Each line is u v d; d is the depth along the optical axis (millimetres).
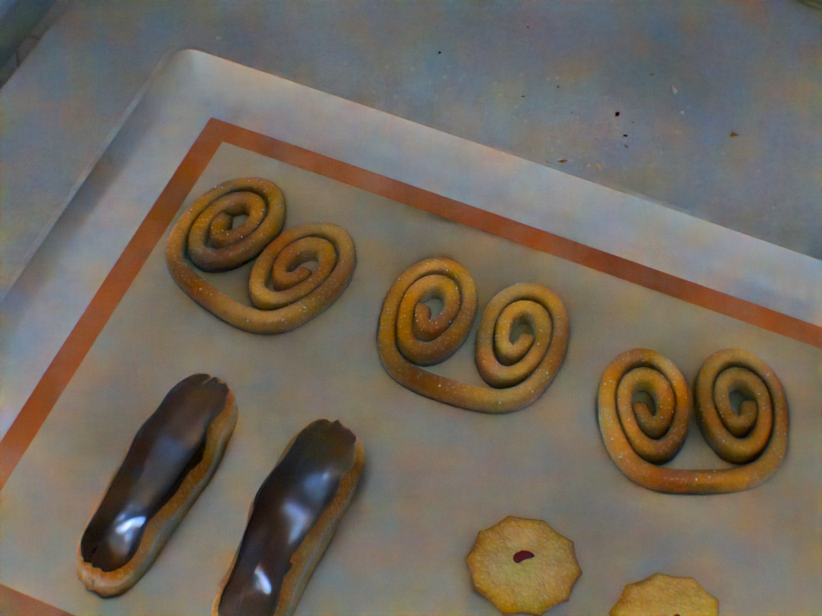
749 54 1109
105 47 1086
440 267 976
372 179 1027
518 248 1002
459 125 1062
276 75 1049
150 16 1104
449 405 938
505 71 1090
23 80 1067
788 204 1038
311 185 1022
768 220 1030
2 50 1115
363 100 1070
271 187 1002
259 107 1057
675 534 898
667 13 1127
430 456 919
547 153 1052
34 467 903
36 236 998
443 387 929
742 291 996
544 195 1024
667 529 900
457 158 1032
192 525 888
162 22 1101
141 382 937
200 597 865
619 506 906
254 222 987
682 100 1083
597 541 894
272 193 1000
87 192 997
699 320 978
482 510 901
